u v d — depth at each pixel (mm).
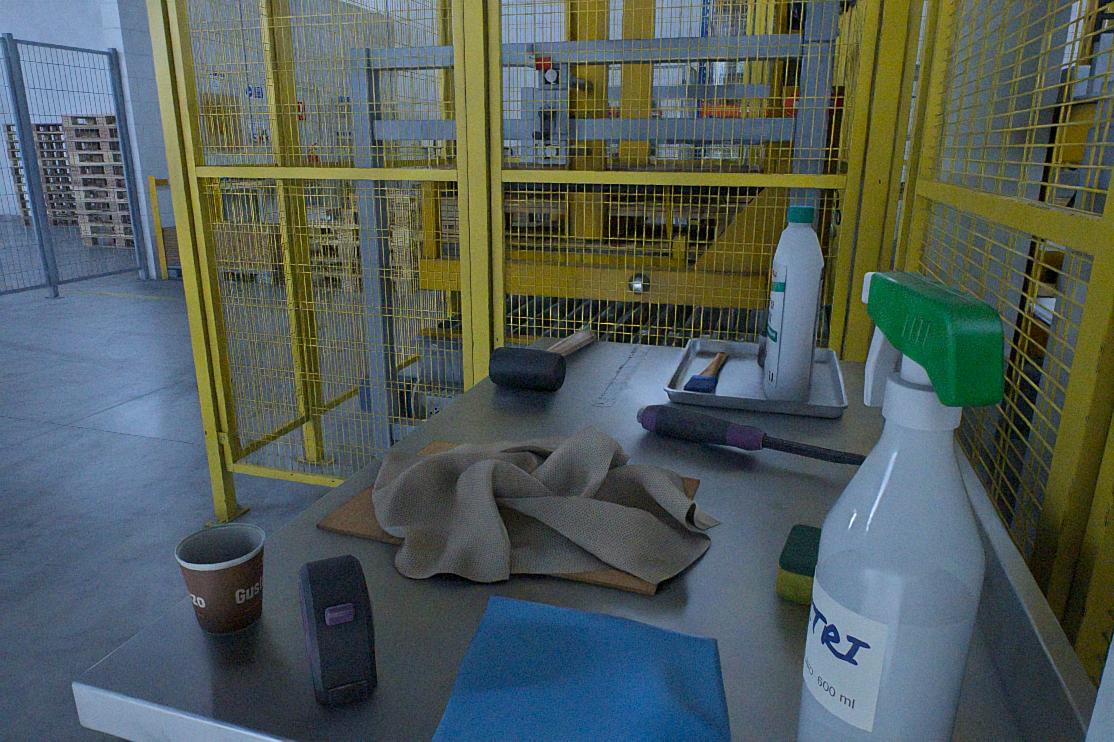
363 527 644
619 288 2354
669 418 848
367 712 438
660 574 571
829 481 748
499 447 806
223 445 2425
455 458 655
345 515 665
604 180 1835
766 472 768
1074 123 721
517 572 578
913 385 333
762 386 1043
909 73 1647
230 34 7699
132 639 501
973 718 434
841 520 358
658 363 1157
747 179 1738
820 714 378
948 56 1451
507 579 570
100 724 462
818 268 901
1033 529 1488
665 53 2060
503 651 491
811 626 384
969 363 302
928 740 356
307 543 625
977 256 1652
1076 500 581
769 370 965
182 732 441
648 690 445
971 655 489
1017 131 1566
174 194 2198
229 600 495
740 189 2326
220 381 2356
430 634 509
